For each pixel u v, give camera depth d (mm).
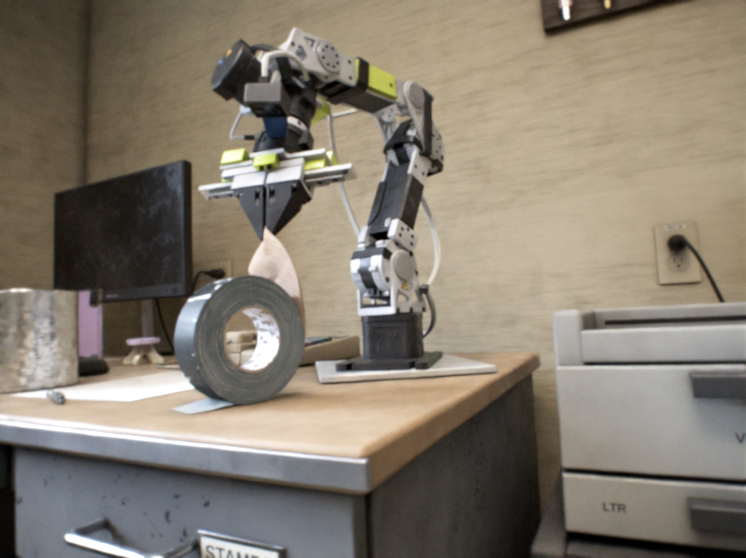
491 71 1136
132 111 1681
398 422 383
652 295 969
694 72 955
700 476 498
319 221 1320
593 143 1032
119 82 1722
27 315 677
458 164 1159
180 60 1591
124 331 1637
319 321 1304
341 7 1327
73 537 398
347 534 331
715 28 942
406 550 387
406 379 648
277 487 358
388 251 730
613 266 1003
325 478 316
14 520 1423
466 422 555
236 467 348
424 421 402
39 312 688
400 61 1240
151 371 925
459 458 523
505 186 1108
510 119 1111
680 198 956
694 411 503
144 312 1398
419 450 387
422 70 1213
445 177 1172
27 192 1590
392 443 344
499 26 1133
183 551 375
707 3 950
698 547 519
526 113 1096
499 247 1107
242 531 370
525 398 888
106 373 909
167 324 1549
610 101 1021
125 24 1727
